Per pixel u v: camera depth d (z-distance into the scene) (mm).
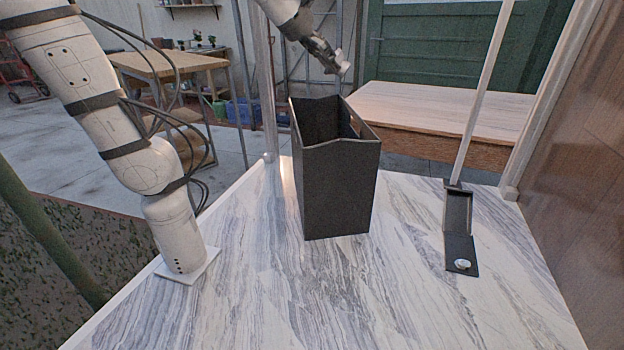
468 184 967
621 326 439
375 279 635
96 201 2093
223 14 3764
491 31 1917
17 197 681
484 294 597
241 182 1011
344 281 632
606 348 460
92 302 912
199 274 645
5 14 336
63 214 1962
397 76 2361
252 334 532
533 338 516
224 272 660
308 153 579
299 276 646
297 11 527
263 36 911
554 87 728
